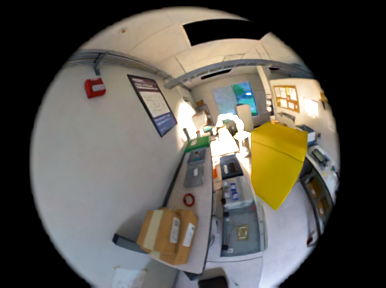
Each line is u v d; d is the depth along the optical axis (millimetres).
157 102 828
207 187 531
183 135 1291
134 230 345
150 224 268
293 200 748
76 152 187
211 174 604
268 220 894
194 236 318
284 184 680
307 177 577
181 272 388
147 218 297
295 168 470
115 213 297
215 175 1246
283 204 879
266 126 922
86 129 231
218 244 542
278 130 719
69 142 151
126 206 365
